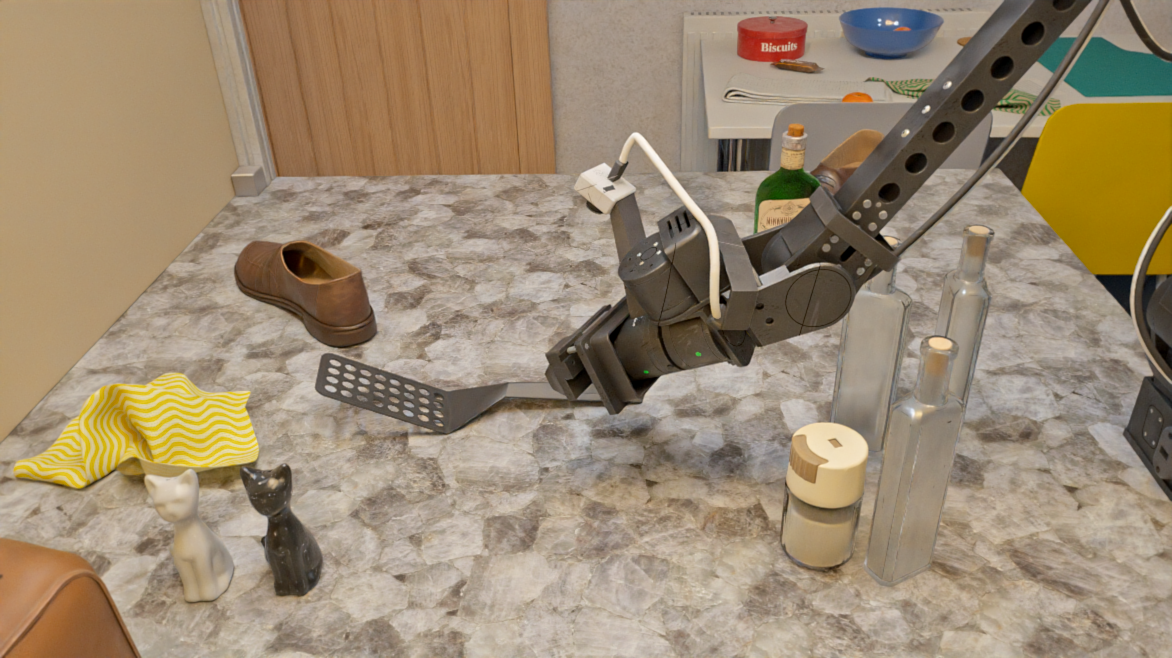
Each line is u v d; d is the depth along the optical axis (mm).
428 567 757
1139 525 772
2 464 891
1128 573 727
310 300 1043
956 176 1421
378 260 1239
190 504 696
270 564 722
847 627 691
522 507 815
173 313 1134
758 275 747
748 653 674
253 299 1158
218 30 1359
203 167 1344
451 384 983
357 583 745
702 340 710
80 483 852
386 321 1100
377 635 699
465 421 912
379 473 861
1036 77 2076
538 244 1265
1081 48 606
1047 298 1096
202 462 879
